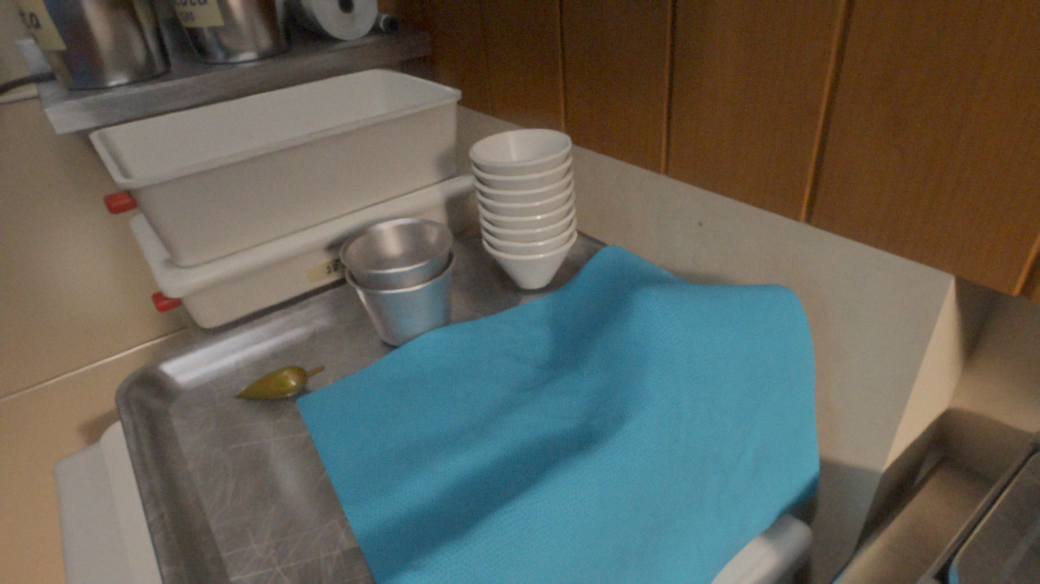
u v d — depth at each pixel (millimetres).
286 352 441
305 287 497
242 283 461
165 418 389
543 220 429
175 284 427
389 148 493
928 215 332
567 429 343
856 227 367
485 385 393
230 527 316
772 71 372
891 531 430
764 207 415
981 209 310
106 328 684
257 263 453
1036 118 278
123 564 476
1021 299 401
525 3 531
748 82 388
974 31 283
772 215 412
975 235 317
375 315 416
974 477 463
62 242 627
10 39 571
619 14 451
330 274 503
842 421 432
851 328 397
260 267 455
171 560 280
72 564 481
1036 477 372
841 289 392
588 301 441
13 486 691
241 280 459
